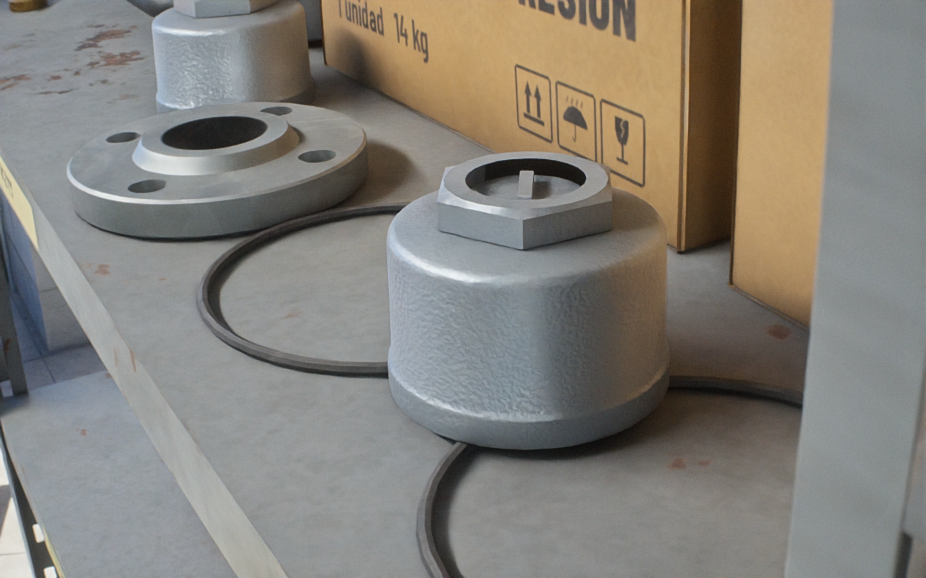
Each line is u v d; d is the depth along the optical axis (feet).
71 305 1.698
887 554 0.355
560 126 1.692
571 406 1.120
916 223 0.317
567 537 1.038
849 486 0.365
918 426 0.334
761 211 1.360
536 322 1.083
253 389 1.277
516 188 1.186
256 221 1.623
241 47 2.001
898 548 0.351
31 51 2.610
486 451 1.159
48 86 2.345
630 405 1.146
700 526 1.042
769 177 1.333
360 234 1.622
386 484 1.118
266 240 1.609
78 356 12.721
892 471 0.346
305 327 1.395
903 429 0.339
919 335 0.325
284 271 1.530
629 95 1.538
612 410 1.134
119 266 1.565
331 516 1.077
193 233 1.612
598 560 1.008
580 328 1.092
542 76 1.697
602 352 1.110
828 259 0.351
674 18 1.424
